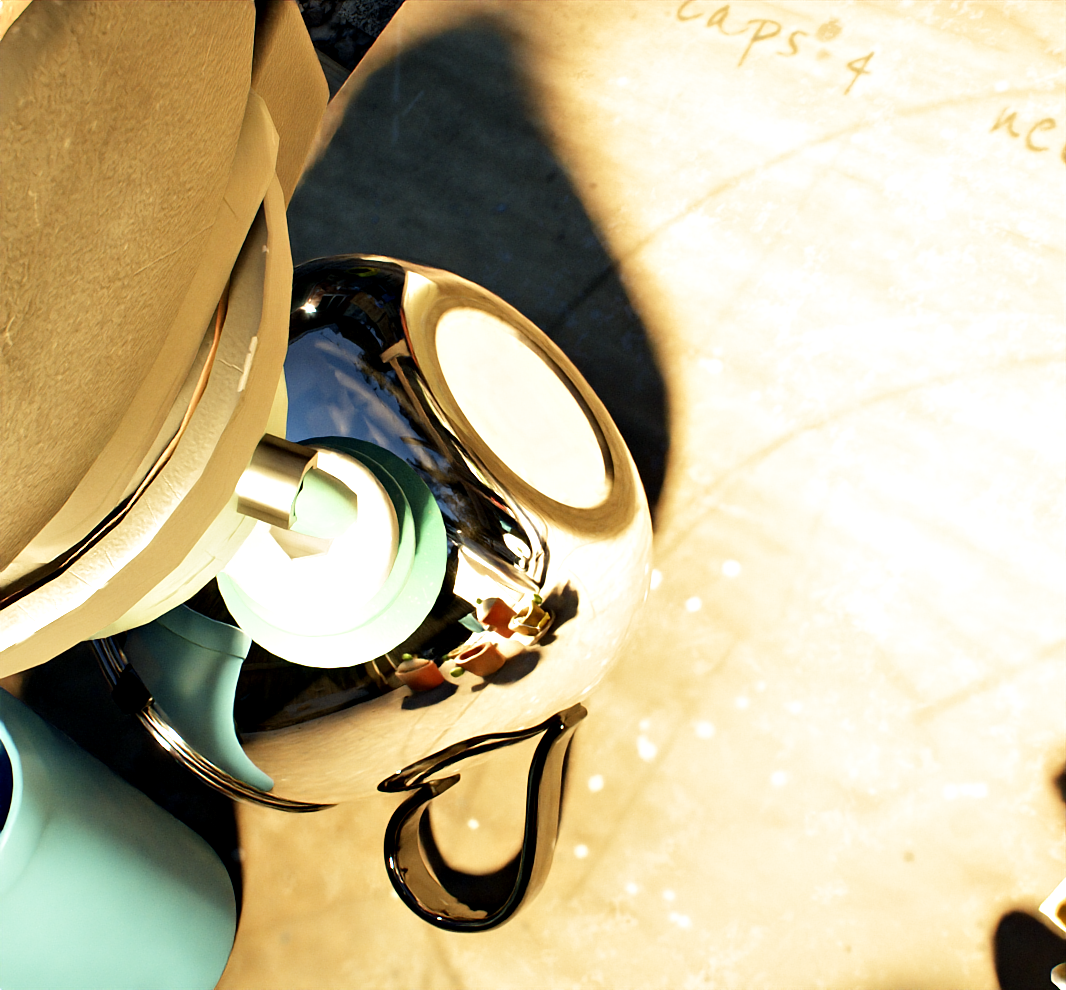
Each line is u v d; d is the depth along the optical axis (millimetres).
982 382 444
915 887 404
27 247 96
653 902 424
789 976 407
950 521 433
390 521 274
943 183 468
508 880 440
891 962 400
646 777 436
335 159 547
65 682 510
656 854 429
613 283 494
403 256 417
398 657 376
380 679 379
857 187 477
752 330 472
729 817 425
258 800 425
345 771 400
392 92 548
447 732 391
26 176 94
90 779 412
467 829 449
